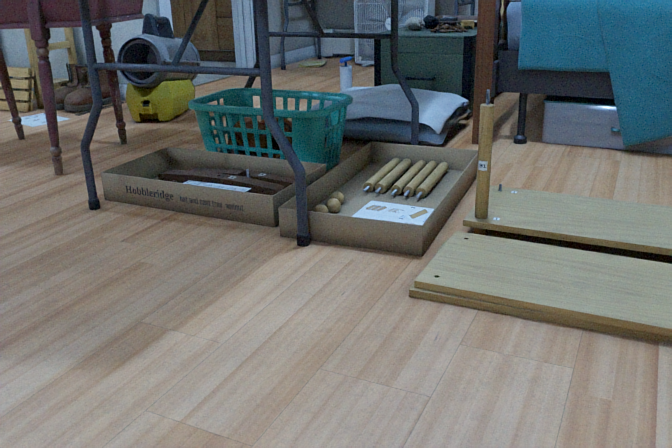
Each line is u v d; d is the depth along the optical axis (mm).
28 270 1444
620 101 2122
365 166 2101
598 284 1240
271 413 957
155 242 1577
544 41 2177
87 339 1163
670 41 1997
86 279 1394
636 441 873
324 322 1201
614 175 1972
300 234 1521
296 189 1484
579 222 1501
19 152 2434
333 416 947
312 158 1992
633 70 2073
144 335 1172
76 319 1232
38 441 906
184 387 1022
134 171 1977
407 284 1334
